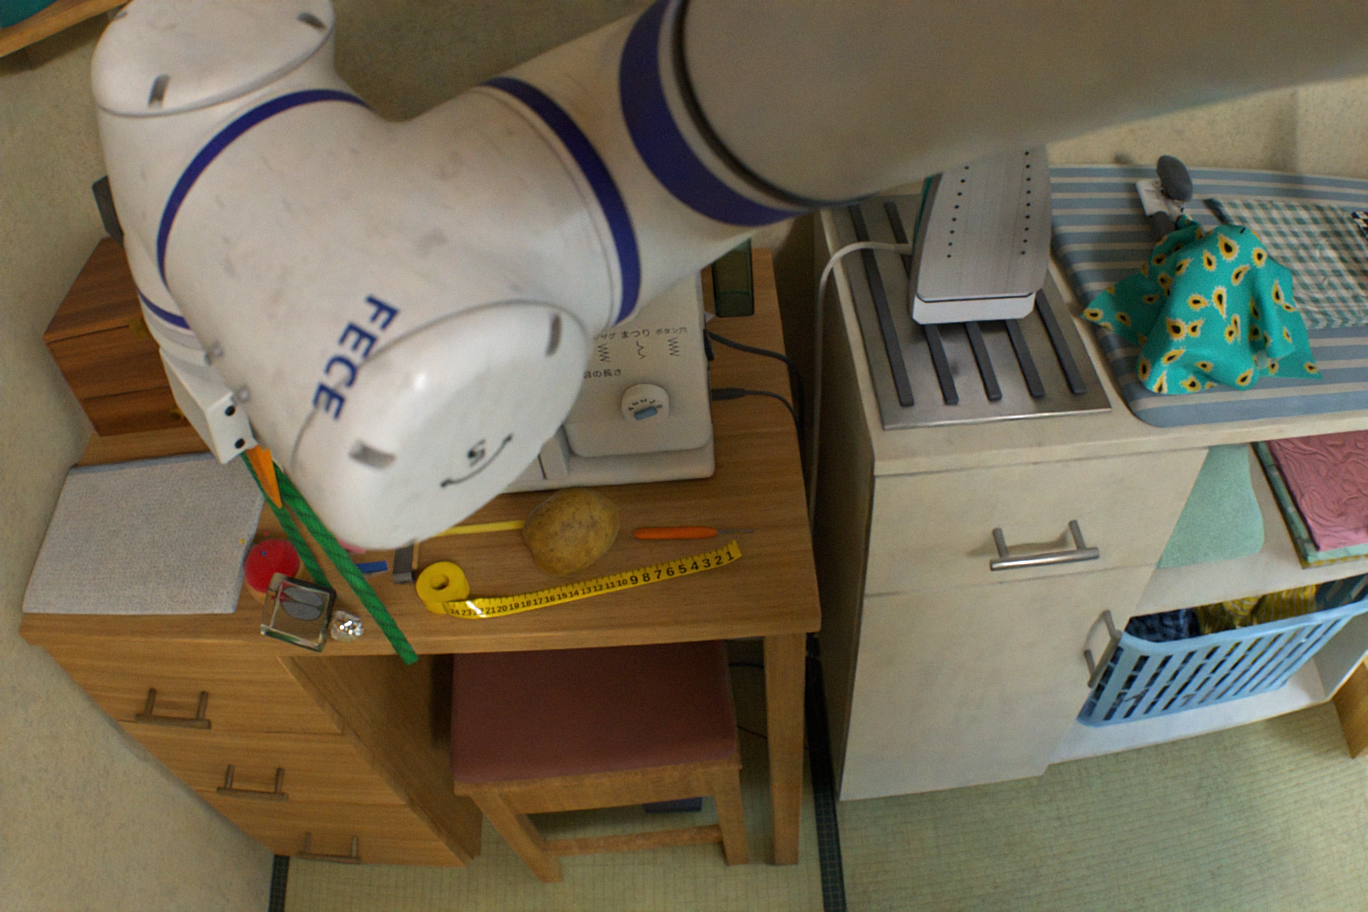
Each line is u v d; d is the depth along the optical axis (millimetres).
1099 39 155
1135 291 809
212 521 831
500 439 289
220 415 418
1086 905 1159
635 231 299
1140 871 1179
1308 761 1238
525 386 274
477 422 268
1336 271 807
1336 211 870
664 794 1056
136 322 820
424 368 238
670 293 690
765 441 858
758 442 858
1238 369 696
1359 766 1206
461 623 752
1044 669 1014
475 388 252
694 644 1021
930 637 942
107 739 923
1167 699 1227
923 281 766
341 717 908
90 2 613
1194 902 1125
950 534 812
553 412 304
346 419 239
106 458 919
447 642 747
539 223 278
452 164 270
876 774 1208
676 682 991
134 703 871
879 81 200
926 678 1008
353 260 248
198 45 269
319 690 864
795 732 917
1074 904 1163
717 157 257
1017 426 749
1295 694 1270
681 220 304
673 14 253
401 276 248
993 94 185
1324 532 986
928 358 801
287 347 246
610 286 304
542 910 1235
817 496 1300
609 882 1261
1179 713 1288
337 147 268
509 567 786
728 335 958
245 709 864
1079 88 172
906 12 181
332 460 242
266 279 250
